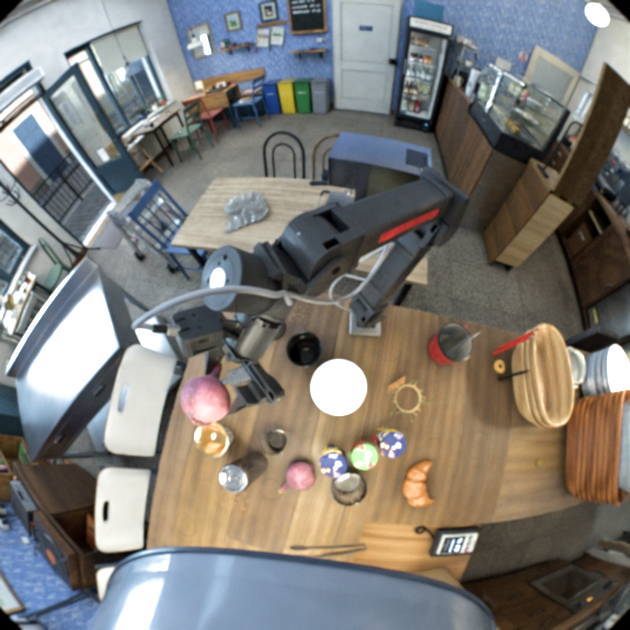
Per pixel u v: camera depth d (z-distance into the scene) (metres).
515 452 0.484
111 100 1.767
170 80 2.439
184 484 0.514
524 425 0.511
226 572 0.068
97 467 1.303
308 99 2.986
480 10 0.913
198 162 2.822
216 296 0.203
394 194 0.266
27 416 0.685
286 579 0.068
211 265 0.211
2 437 0.724
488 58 1.585
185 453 0.552
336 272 0.248
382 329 0.667
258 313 0.244
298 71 2.734
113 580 0.054
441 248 1.949
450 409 0.563
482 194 1.631
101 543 0.372
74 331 0.886
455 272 1.844
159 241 1.479
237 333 0.268
